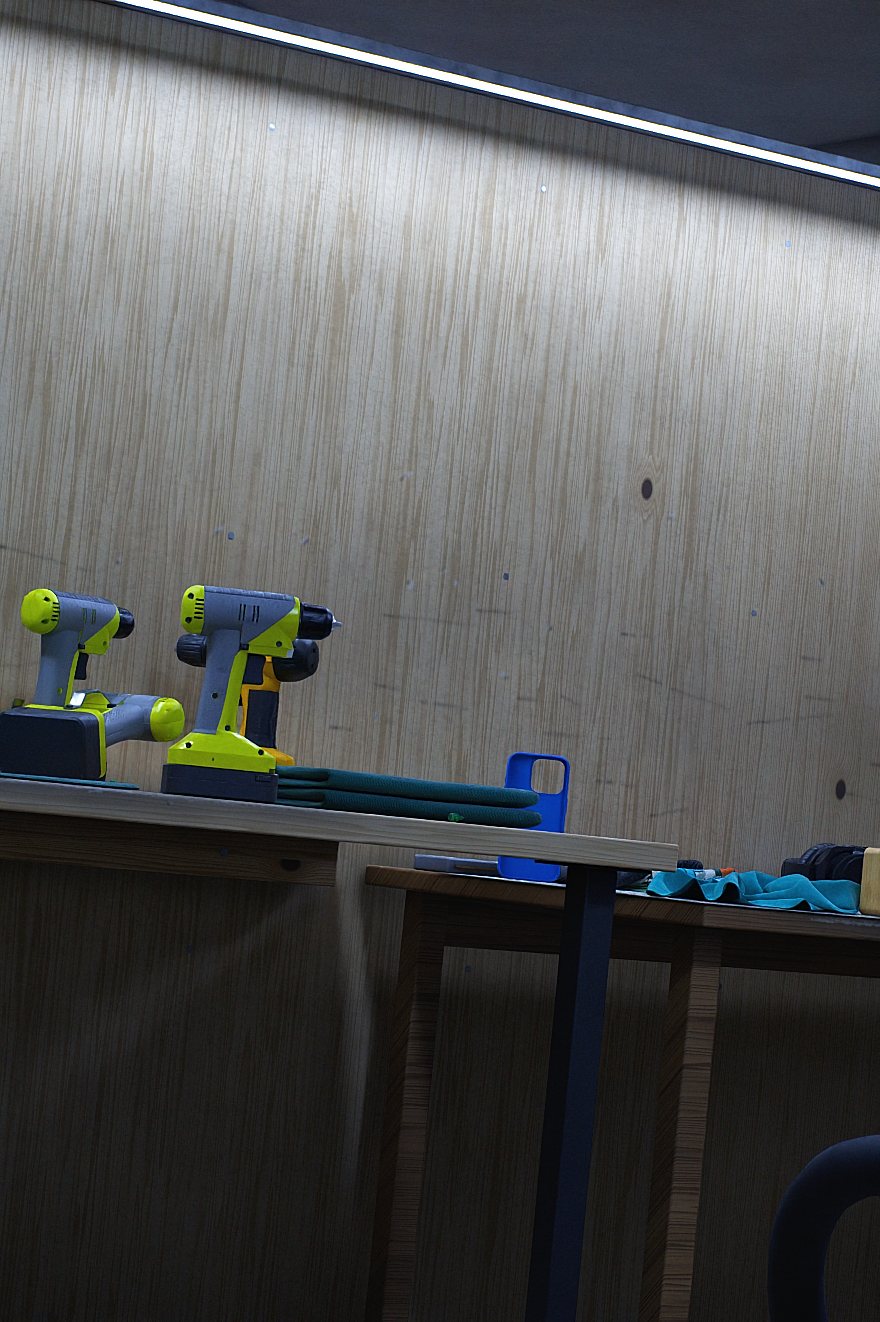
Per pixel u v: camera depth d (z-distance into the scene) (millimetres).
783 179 4559
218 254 4080
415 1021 4125
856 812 4644
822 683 4608
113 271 4002
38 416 3950
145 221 4025
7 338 3927
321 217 4159
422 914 4129
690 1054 3676
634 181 4422
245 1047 4115
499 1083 4322
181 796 3263
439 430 4259
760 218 4538
